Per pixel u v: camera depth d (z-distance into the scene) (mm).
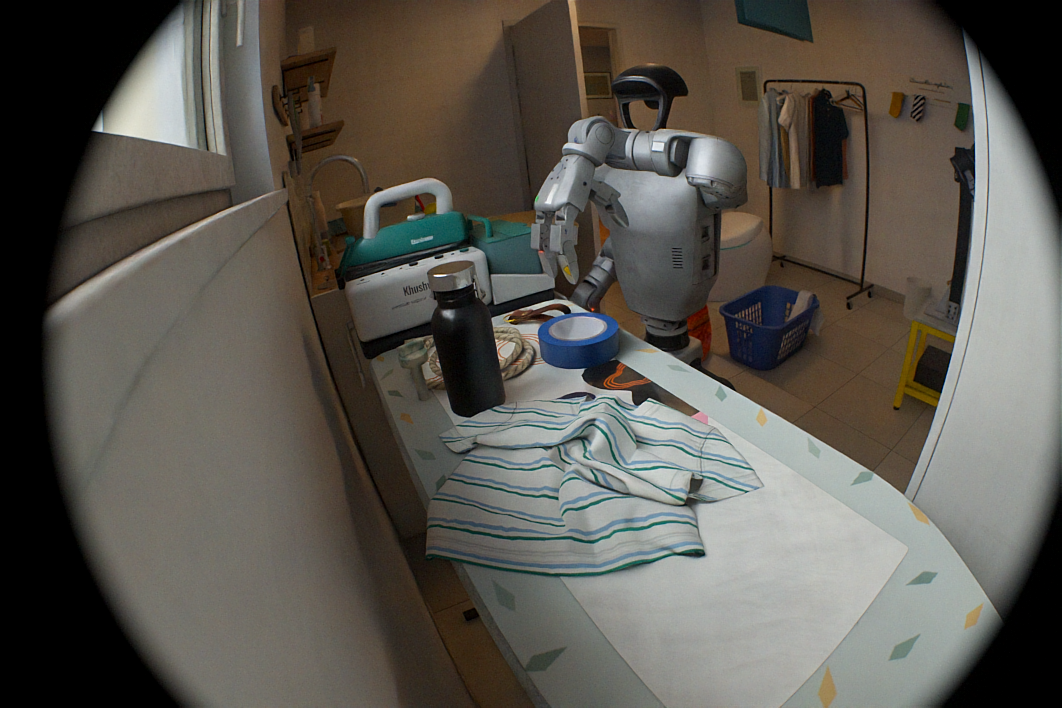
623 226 659
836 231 3157
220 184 550
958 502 421
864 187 2773
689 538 367
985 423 374
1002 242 306
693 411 551
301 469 376
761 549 355
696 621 304
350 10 2148
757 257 2939
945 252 2320
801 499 396
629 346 720
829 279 3333
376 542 748
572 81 2282
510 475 482
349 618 297
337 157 1259
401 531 1499
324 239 1568
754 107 3352
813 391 2036
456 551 395
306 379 632
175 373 151
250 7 561
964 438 407
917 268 2584
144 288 93
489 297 902
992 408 362
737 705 231
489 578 367
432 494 469
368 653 292
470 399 576
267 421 308
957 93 1719
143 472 98
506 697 971
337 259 1486
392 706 260
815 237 3367
